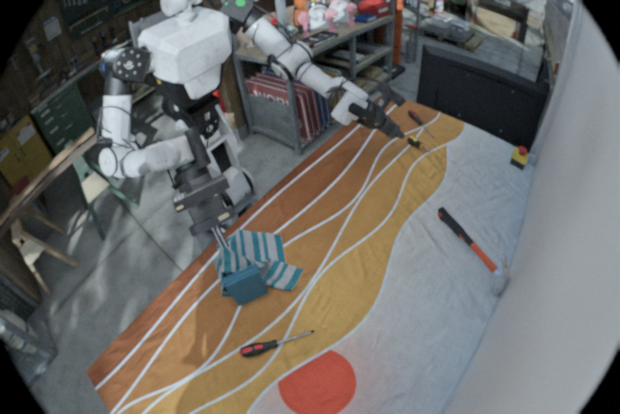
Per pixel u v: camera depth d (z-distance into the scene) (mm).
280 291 811
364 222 942
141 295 1655
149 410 578
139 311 1582
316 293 801
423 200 981
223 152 1186
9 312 1121
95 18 2510
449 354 649
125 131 730
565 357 226
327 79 916
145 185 2311
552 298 365
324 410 594
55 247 1932
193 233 683
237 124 2441
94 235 1995
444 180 1034
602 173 322
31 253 1382
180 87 815
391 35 2674
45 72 2099
